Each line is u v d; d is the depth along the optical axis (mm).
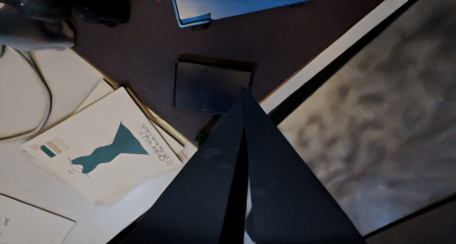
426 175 463
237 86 238
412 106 381
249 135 57
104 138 277
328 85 361
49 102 252
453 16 311
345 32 219
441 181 472
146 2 205
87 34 219
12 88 248
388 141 419
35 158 294
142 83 245
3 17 160
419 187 481
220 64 235
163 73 240
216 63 235
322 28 217
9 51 227
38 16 123
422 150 430
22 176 316
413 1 307
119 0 190
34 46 179
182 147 285
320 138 414
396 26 316
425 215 1501
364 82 358
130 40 222
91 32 218
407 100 375
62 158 292
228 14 109
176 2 106
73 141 279
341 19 213
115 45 224
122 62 233
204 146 57
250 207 512
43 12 121
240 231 62
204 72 231
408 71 350
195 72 231
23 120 269
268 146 53
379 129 405
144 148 284
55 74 240
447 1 302
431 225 1555
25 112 263
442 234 1606
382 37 323
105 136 275
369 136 413
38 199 340
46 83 245
